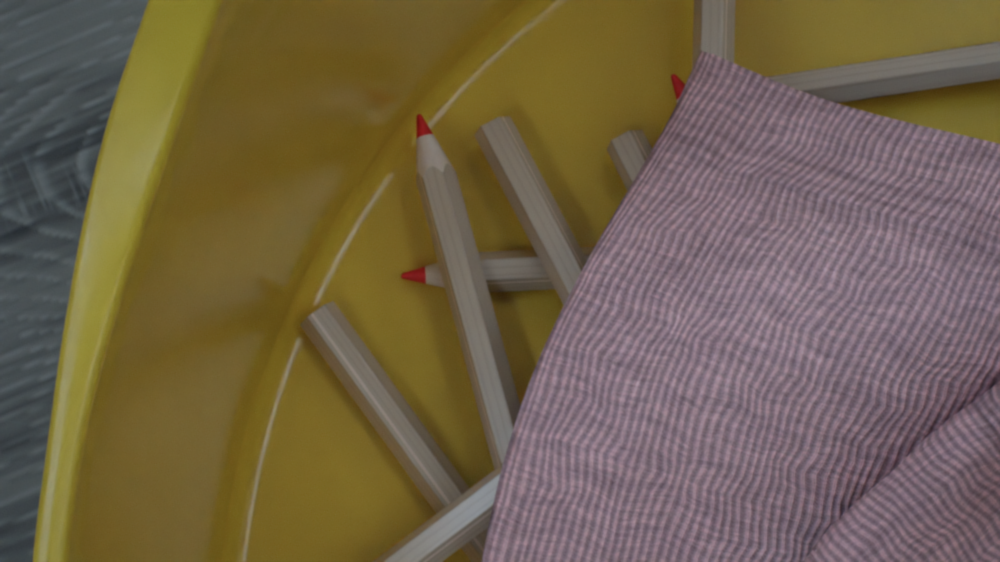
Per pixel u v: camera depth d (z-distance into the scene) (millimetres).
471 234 654
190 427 611
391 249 667
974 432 596
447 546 633
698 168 630
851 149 622
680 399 612
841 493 615
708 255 616
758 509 615
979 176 606
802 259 609
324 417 662
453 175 656
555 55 674
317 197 642
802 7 676
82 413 540
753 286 610
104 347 543
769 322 607
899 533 603
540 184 656
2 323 669
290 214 630
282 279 646
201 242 579
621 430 615
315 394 663
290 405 663
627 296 619
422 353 664
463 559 658
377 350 664
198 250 579
